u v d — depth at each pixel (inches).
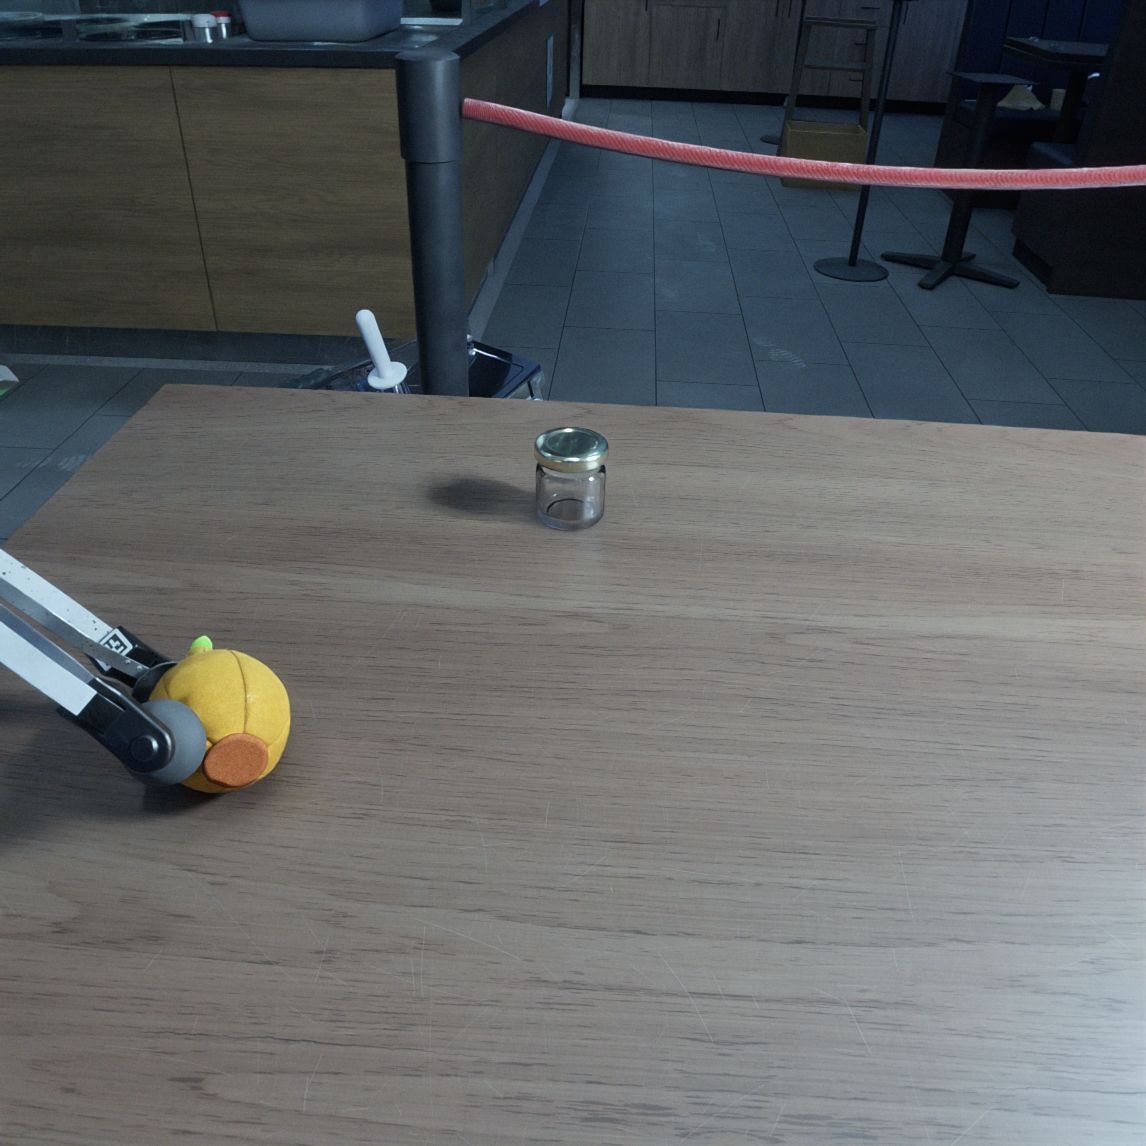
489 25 112.66
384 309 104.87
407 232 99.79
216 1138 13.36
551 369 111.47
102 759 19.37
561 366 112.29
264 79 91.76
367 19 93.50
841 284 141.33
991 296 139.45
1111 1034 14.99
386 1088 14.08
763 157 41.21
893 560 26.31
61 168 97.72
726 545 26.69
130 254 102.78
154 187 98.43
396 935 16.26
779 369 113.52
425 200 42.21
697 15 267.72
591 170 200.26
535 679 21.84
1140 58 122.39
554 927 16.49
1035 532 27.76
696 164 41.51
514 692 21.45
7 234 102.13
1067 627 23.99
